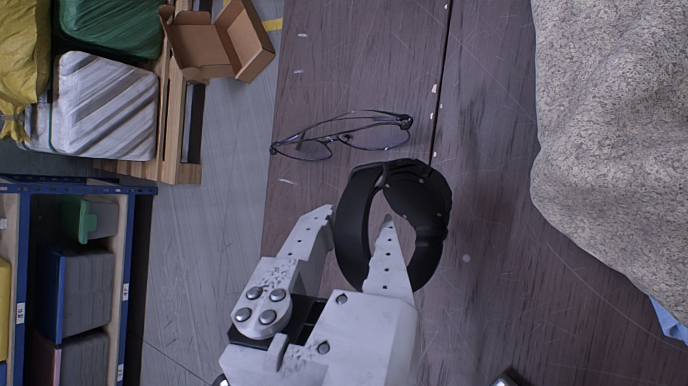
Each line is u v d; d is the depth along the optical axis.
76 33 1.351
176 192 1.787
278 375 0.122
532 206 0.243
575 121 0.184
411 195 0.216
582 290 0.228
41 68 1.310
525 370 0.247
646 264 0.180
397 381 0.113
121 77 1.469
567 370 0.233
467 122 0.266
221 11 1.479
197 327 1.703
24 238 1.459
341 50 0.327
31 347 1.900
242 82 1.521
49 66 1.361
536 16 0.226
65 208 1.763
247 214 1.510
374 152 0.309
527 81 0.245
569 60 0.212
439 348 0.279
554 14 0.217
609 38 0.203
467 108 0.266
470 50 0.265
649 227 0.171
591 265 0.226
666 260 0.171
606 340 0.222
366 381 0.111
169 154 1.589
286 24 0.363
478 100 0.262
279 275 0.147
